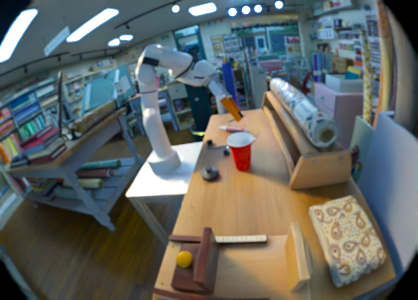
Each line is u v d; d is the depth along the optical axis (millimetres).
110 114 1593
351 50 2367
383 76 502
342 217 280
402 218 191
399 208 209
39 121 2905
